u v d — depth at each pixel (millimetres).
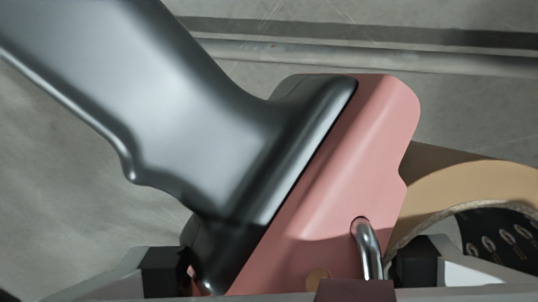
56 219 553
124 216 516
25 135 443
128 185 470
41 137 440
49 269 666
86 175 472
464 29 277
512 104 308
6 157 477
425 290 90
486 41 280
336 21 290
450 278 121
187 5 304
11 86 396
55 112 410
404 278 125
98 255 601
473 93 308
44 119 420
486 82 300
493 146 338
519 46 278
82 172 469
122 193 483
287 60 293
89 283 116
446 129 335
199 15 307
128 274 121
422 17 277
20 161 478
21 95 402
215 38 318
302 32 301
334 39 300
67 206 525
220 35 315
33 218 563
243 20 303
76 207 523
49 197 519
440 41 286
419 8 273
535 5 259
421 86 313
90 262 621
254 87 343
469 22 273
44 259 644
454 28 278
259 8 295
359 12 283
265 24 302
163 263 127
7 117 429
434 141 346
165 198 473
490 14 267
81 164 459
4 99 411
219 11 302
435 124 334
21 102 409
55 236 586
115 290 118
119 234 548
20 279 717
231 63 331
